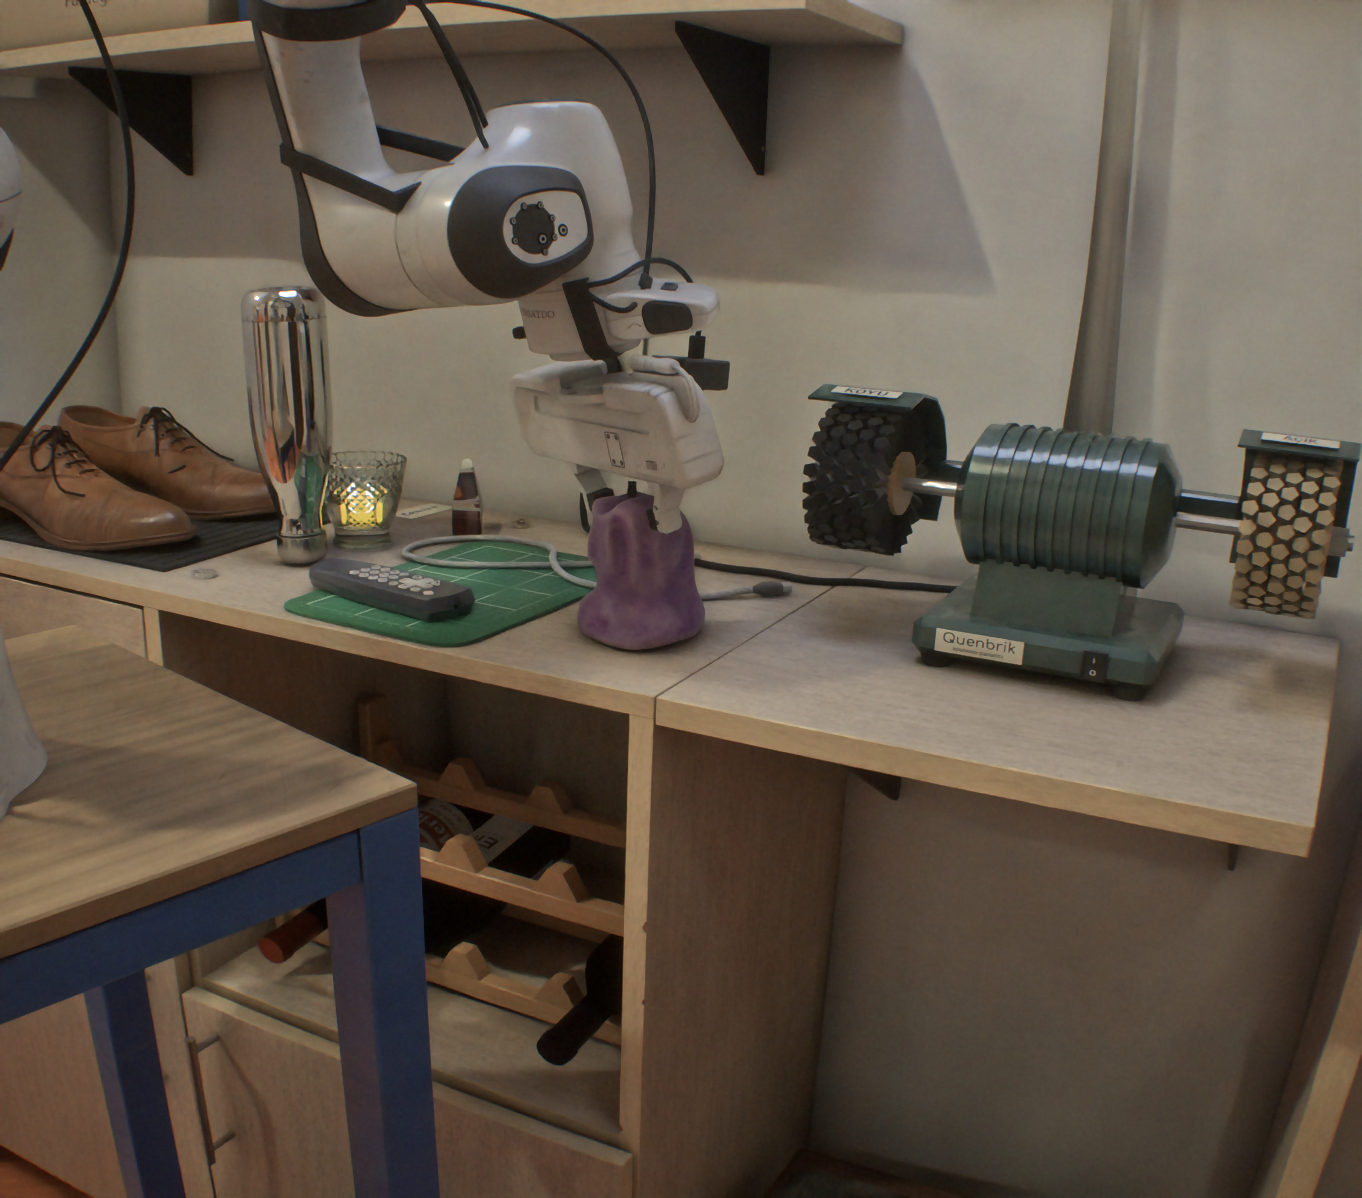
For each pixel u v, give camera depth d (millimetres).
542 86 1247
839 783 1281
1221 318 1033
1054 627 936
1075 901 1226
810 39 1074
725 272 1216
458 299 823
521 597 1092
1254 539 879
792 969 1265
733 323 1227
